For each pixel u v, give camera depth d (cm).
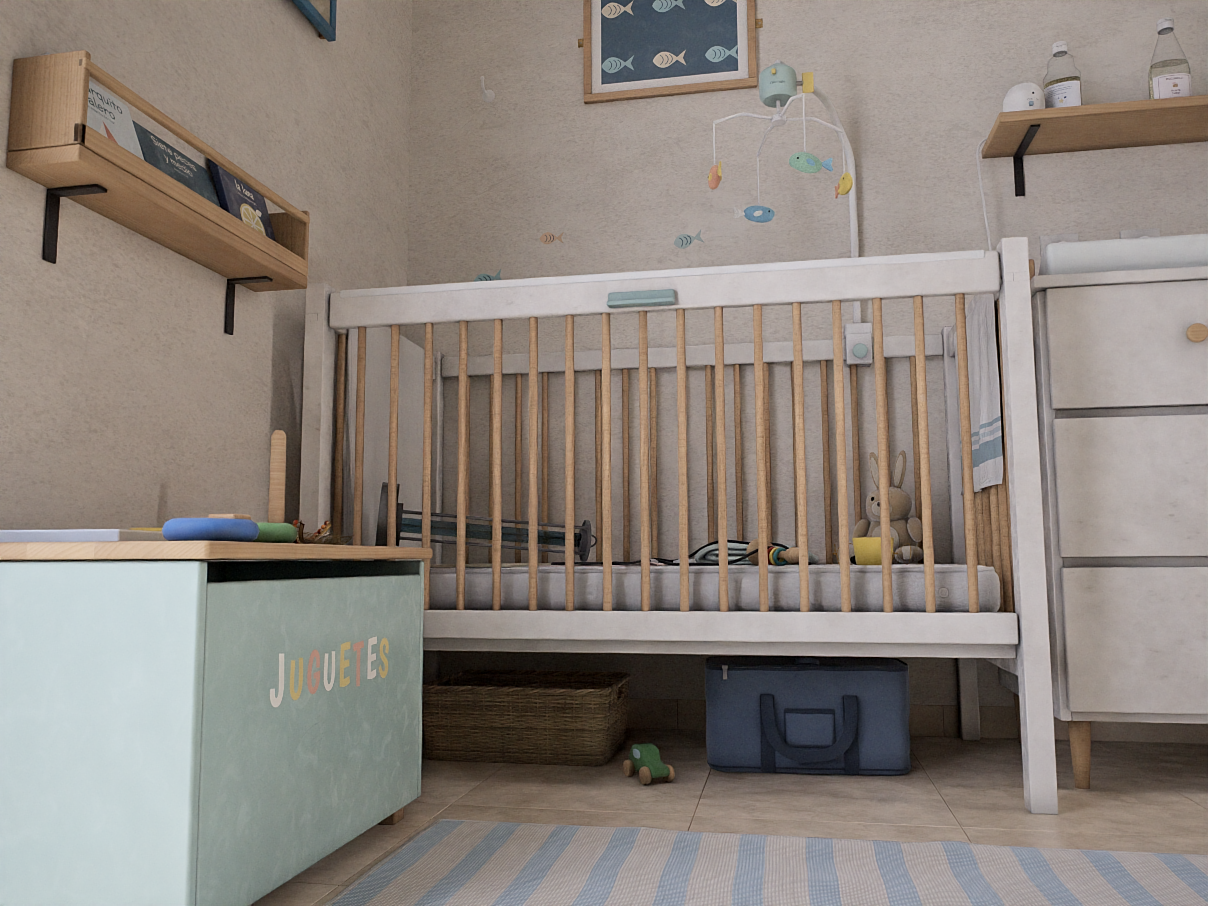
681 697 224.2
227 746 98.0
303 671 113.7
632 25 243.2
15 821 95.2
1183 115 201.4
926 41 229.1
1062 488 164.5
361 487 177.2
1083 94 220.7
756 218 215.5
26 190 123.3
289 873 109.3
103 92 135.2
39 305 125.1
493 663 233.9
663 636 162.7
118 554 95.4
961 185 224.0
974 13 227.6
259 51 180.2
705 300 167.2
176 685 93.3
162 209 134.4
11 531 107.4
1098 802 154.3
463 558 171.7
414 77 254.8
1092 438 164.4
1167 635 158.9
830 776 174.3
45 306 126.1
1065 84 211.7
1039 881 115.0
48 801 94.8
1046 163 220.8
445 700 189.5
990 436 175.5
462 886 114.6
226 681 98.1
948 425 214.8
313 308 180.8
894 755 173.3
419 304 177.6
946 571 159.4
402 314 178.1
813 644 161.2
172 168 147.9
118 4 141.5
